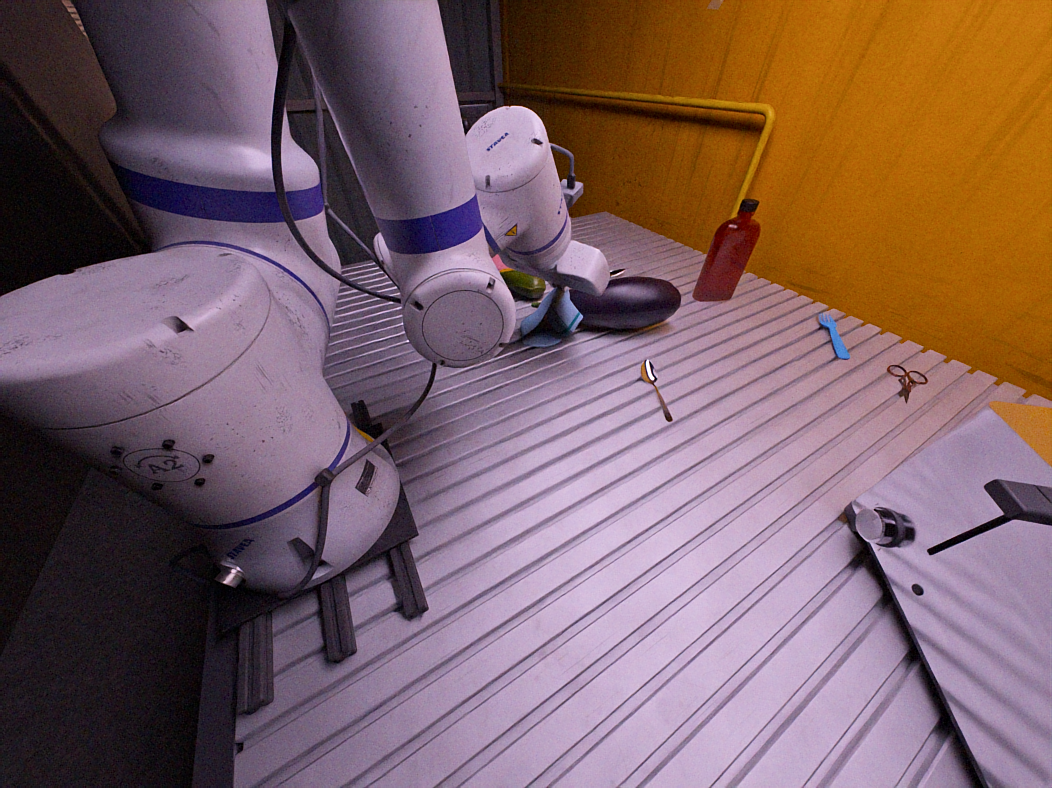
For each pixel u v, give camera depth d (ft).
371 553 1.227
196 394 0.680
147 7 0.728
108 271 0.780
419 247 0.855
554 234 1.436
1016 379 2.118
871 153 2.346
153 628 3.604
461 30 5.521
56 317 0.638
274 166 0.827
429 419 1.800
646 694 1.041
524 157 1.098
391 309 2.609
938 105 2.033
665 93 3.504
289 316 0.956
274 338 0.809
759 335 2.319
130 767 2.890
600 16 3.879
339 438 1.079
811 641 1.100
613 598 1.228
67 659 3.421
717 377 2.020
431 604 1.185
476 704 1.028
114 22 0.737
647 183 4.075
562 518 1.406
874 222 2.448
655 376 2.003
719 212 3.421
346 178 6.030
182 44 0.777
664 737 0.947
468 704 1.029
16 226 5.302
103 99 9.010
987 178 1.967
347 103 0.659
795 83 2.576
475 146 1.166
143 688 3.257
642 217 4.317
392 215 0.807
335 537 1.116
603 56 4.025
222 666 1.076
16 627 3.621
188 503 0.824
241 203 0.956
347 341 2.344
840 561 1.274
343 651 1.039
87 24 0.756
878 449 1.683
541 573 1.254
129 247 7.805
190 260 0.820
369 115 0.665
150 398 0.634
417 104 0.671
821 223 2.721
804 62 2.492
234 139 0.915
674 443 1.673
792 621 1.172
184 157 0.863
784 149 2.773
